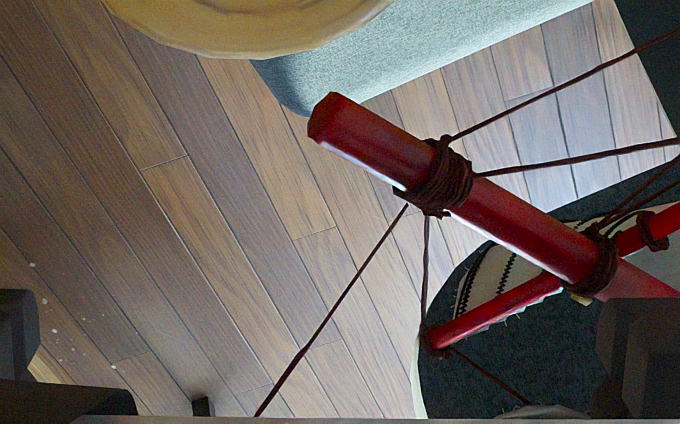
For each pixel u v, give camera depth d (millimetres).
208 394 1702
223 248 1480
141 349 1595
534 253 119
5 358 100
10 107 1245
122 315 1534
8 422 57
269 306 1583
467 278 151
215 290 1536
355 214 1484
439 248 1566
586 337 579
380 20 653
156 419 64
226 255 1490
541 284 134
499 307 138
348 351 1694
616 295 125
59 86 1239
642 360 102
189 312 1558
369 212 1486
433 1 651
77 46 1206
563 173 1506
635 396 104
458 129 1410
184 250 1468
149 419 64
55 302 1489
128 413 70
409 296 1629
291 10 148
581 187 1534
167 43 148
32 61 1207
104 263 1455
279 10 147
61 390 65
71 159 1318
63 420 58
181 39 148
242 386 1704
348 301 1609
